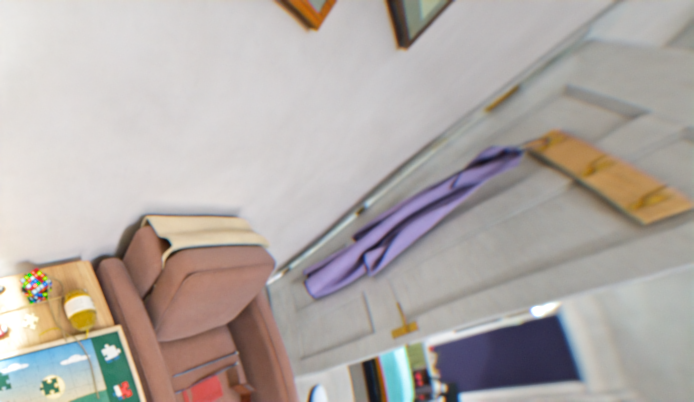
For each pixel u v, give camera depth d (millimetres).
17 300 646
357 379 1167
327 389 1160
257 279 508
